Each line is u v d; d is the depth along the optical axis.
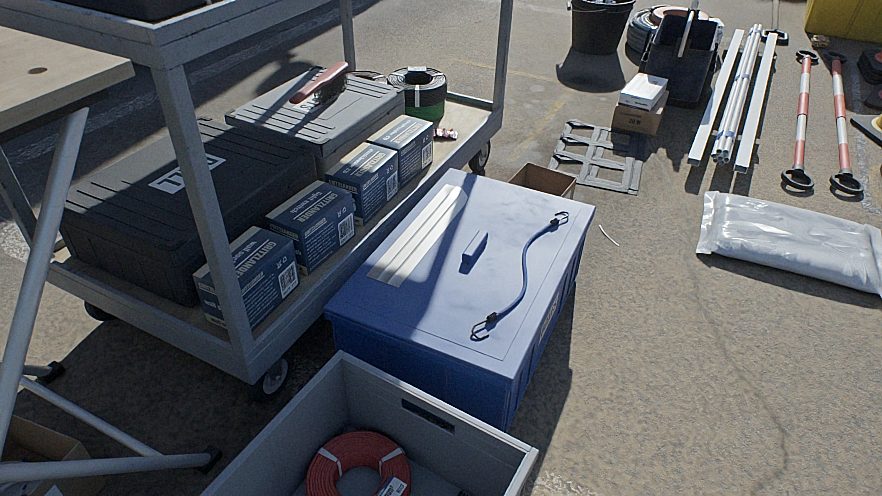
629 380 1.314
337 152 1.494
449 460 1.062
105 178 1.259
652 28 2.824
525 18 3.323
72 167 0.670
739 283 1.577
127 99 2.410
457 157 1.662
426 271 1.242
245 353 1.045
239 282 1.049
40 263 0.669
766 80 2.497
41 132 2.177
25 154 2.049
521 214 1.412
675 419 1.235
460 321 1.129
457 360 1.058
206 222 0.864
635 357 1.367
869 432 1.218
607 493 1.104
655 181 1.977
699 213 1.832
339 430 1.165
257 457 0.936
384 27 3.164
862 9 3.019
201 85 2.532
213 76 2.610
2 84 0.600
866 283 1.531
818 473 1.144
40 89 0.592
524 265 1.252
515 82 2.611
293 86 1.699
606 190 1.928
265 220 1.283
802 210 1.765
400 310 1.149
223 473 0.888
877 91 2.532
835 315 1.487
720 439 1.199
